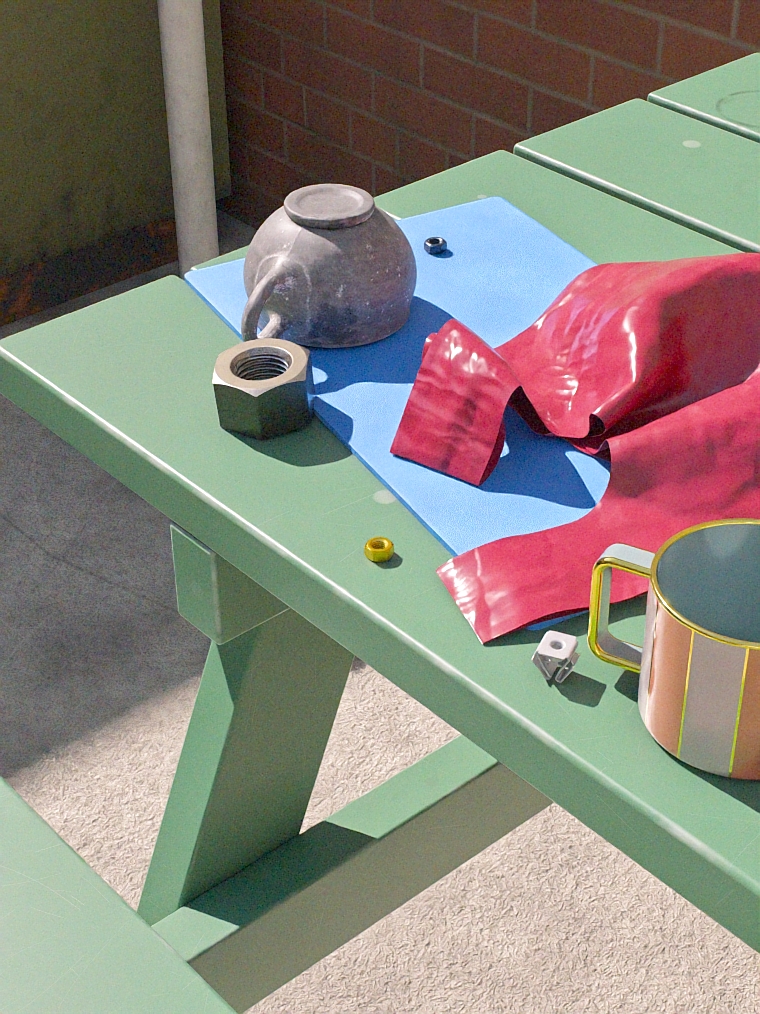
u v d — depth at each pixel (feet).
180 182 8.115
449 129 7.661
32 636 6.384
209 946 3.514
